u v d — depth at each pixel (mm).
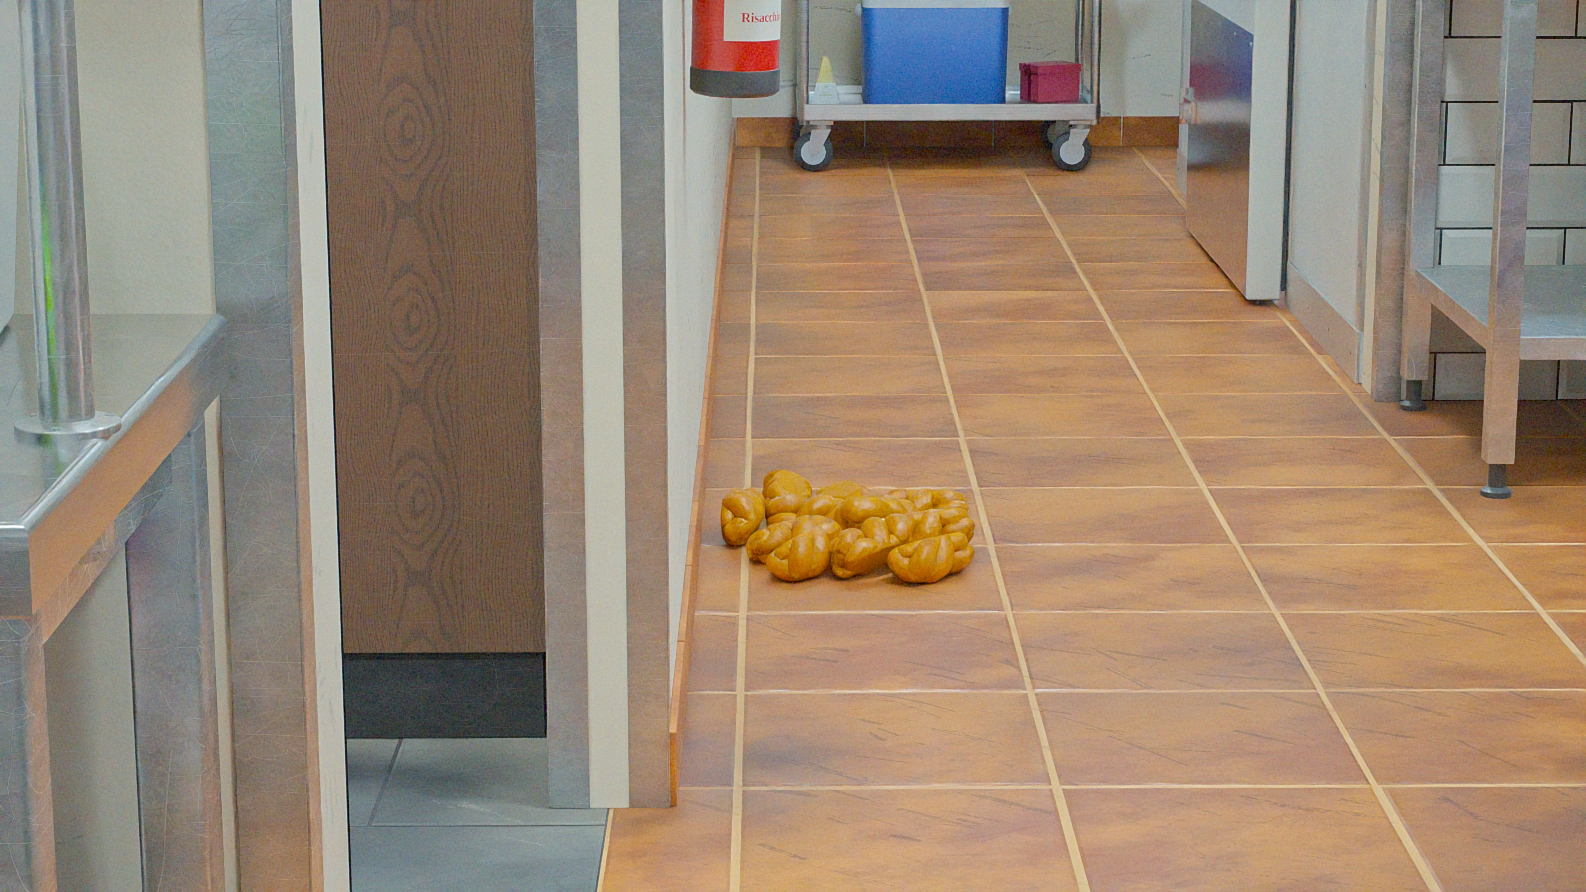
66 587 1421
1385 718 3494
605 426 3116
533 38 3249
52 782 1798
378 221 3290
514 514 3361
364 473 3350
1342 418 5032
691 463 4140
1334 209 5519
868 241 6797
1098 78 7813
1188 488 4563
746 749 3389
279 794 1799
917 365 5457
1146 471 4670
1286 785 3275
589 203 3066
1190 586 4037
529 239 3296
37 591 1272
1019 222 7065
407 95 3261
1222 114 6308
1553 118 5057
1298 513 4417
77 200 1397
